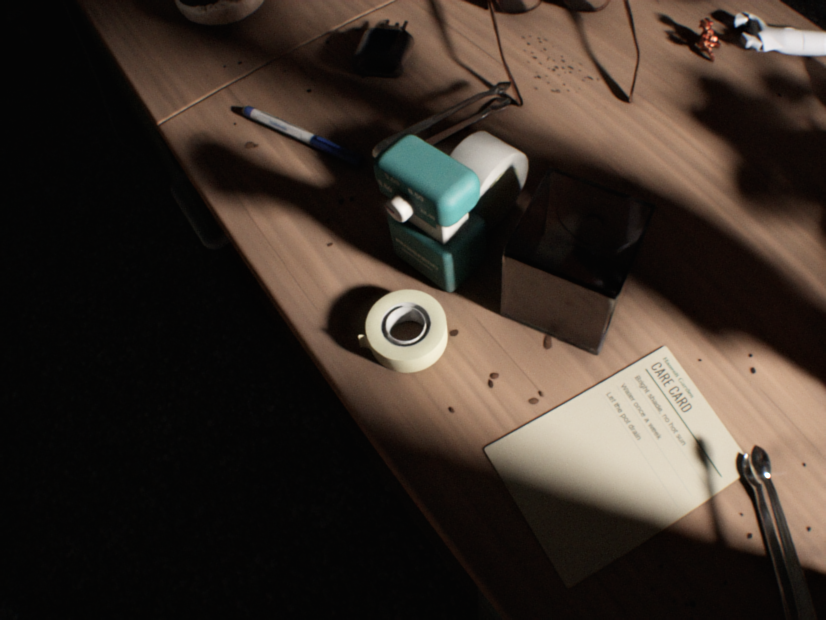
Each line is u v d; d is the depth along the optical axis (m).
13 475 1.445
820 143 0.542
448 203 0.408
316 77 0.634
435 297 0.498
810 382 0.434
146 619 1.261
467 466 0.433
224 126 0.613
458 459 0.436
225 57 0.667
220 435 1.455
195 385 1.521
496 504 0.419
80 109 2.076
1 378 1.580
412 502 1.250
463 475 0.430
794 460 0.408
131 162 1.910
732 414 0.430
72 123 2.049
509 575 0.396
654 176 0.536
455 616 1.220
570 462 0.426
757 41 0.587
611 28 0.636
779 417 0.425
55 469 1.442
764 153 0.540
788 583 0.367
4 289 1.725
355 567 1.290
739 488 0.405
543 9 0.659
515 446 0.435
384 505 1.346
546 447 0.433
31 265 1.761
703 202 0.519
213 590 1.284
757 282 0.478
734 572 0.378
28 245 1.794
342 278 0.514
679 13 0.644
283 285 0.516
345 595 1.262
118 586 1.296
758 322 0.462
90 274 1.716
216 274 1.672
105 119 2.034
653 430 0.430
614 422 0.436
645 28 0.633
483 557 0.403
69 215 1.838
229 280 1.660
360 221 0.539
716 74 0.593
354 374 0.474
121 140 1.845
